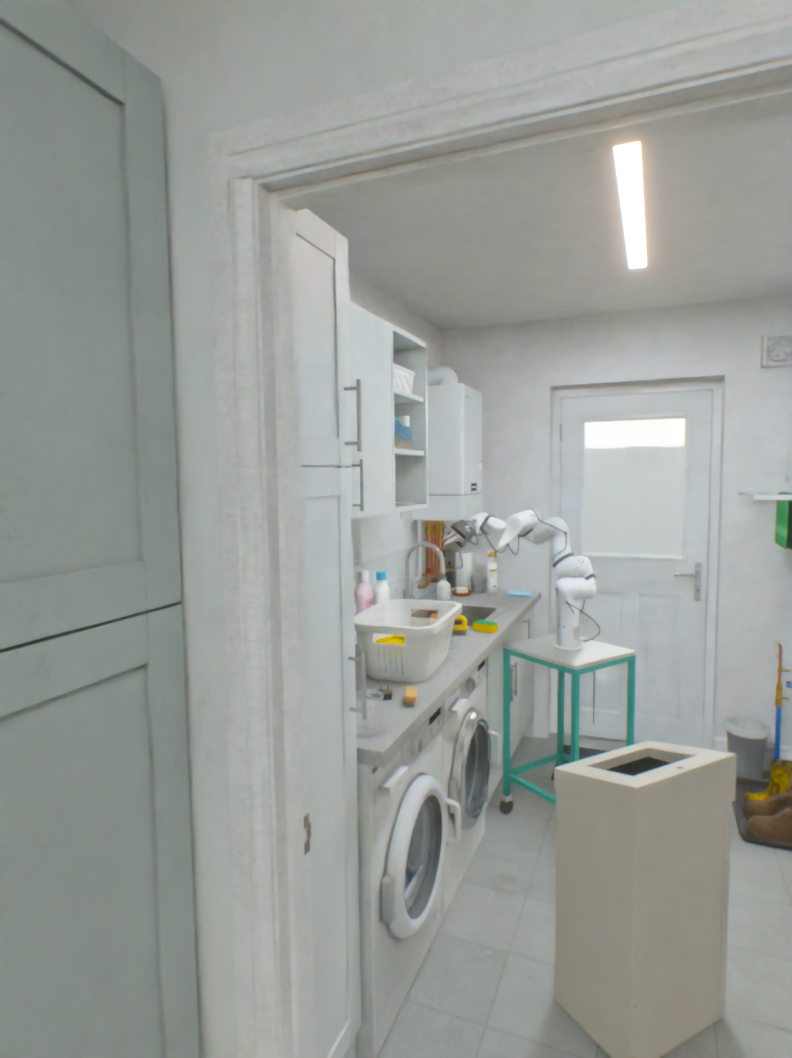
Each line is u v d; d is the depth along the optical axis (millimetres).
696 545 3519
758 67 647
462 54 760
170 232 945
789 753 3321
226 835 994
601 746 3703
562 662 2626
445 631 2270
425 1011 1880
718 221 2254
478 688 2632
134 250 852
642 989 1662
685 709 3607
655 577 3613
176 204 936
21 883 725
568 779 1806
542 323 3644
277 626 950
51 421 749
